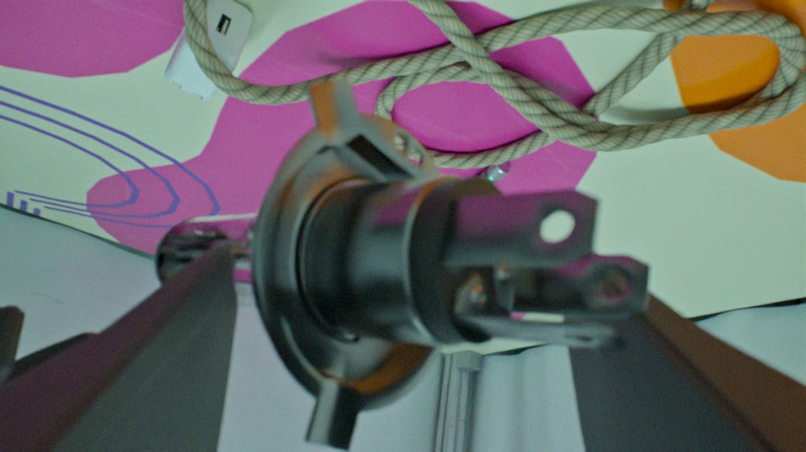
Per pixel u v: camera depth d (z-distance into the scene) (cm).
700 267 52.9
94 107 44.3
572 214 5.6
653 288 58.5
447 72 33.5
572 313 7.0
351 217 7.3
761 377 5.5
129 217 62.6
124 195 57.7
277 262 7.4
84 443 5.1
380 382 8.4
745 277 53.3
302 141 7.2
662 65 31.9
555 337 6.2
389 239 6.7
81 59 39.2
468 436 89.5
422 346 9.2
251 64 37.0
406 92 37.1
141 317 6.7
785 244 47.0
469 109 37.7
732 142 36.8
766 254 48.9
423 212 6.6
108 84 41.3
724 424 5.0
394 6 31.0
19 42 38.6
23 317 10.3
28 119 47.3
